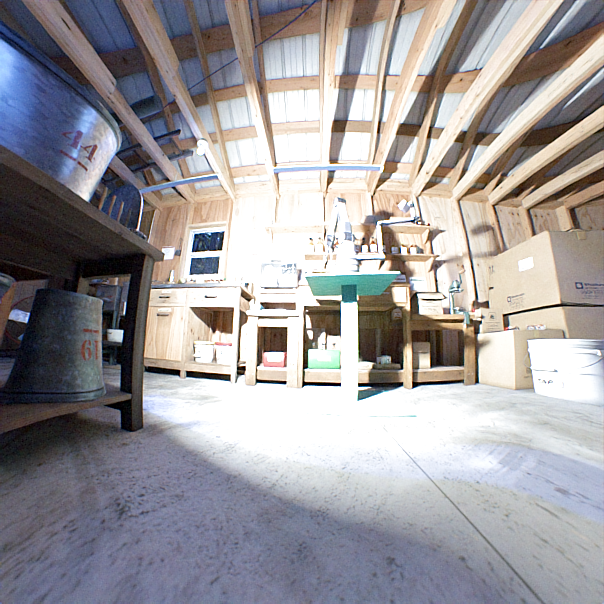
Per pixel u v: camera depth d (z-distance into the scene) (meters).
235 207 2.915
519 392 1.130
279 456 0.631
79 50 1.088
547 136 1.909
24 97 0.378
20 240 0.571
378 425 0.893
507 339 1.320
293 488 0.463
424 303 1.888
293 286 2.177
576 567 0.264
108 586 0.212
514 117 1.831
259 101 1.531
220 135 2.300
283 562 0.247
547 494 0.359
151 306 2.091
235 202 2.930
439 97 1.793
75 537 0.256
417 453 0.600
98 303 0.622
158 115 2.113
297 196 2.831
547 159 1.655
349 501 0.404
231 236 2.844
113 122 0.515
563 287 1.251
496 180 2.233
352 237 1.482
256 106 1.534
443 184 2.585
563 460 0.461
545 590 0.237
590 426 0.657
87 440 0.522
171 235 2.974
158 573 0.220
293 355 1.802
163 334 2.003
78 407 0.463
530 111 1.362
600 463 0.470
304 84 1.873
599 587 0.254
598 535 0.308
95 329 0.598
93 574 0.222
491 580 0.232
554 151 1.610
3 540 0.266
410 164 2.459
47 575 0.228
